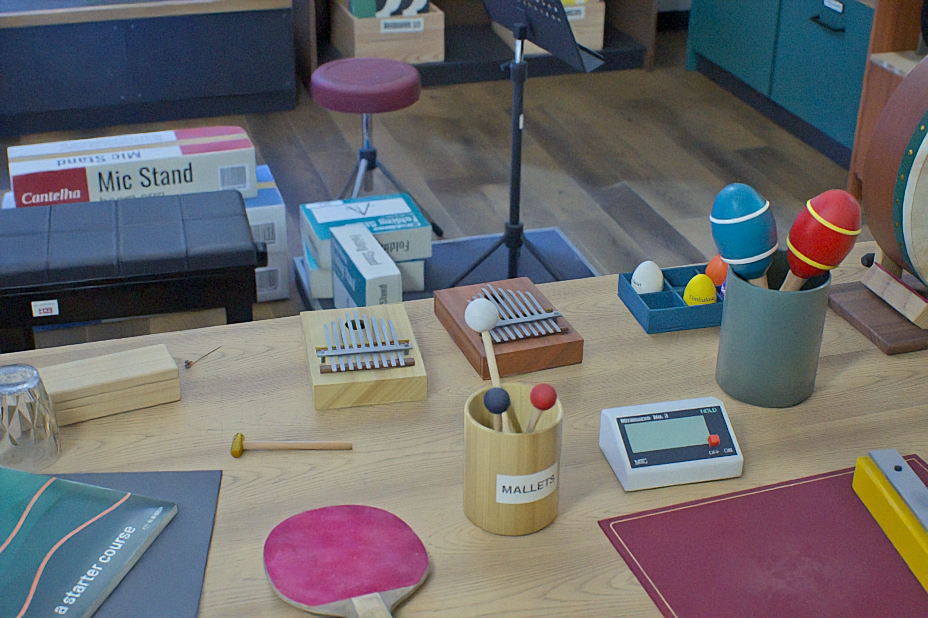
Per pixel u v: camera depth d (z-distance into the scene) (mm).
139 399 1472
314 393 1469
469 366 1573
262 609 1181
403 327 1587
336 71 3661
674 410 1384
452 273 3518
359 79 3610
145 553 1243
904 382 1548
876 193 1619
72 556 1219
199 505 1311
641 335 1646
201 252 2726
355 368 1492
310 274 3341
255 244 2917
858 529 1288
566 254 3631
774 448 1421
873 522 1298
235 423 1456
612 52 5323
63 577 1192
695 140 4678
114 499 1299
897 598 1196
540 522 1280
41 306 2695
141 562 1230
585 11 5234
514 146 3145
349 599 1172
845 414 1484
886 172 1591
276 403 1494
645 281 1688
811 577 1222
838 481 1360
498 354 1532
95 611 1167
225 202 2940
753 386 1485
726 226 1424
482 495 1266
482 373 1538
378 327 1587
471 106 4983
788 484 1355
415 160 4475
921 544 1206
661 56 5592
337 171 4379
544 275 3512
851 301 1699
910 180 1545
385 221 3379
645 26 5350
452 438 1433
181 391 1515
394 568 1214
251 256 2756
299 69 5227
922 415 1484
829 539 1273
